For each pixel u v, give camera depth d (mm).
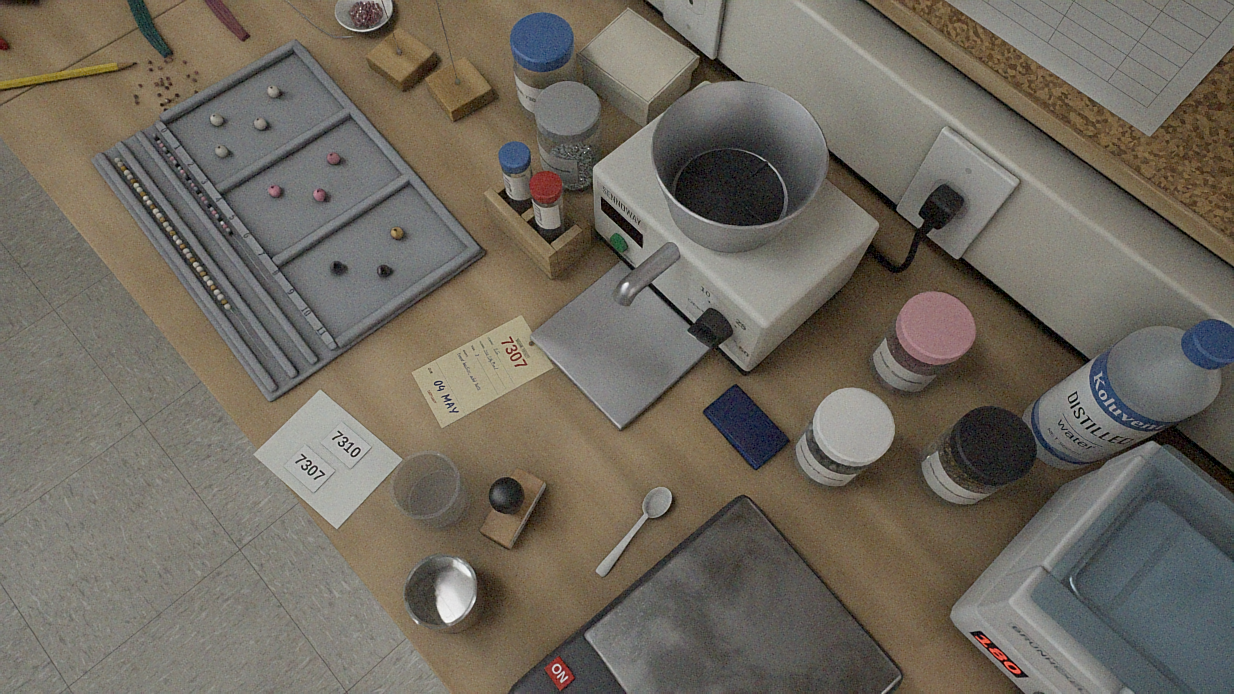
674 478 702
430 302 763
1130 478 571
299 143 812
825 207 674
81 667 1354
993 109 647
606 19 892
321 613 1386
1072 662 530
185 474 1473
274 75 851
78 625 1378
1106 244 610
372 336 750
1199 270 595
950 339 653
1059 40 568
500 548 679
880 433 624
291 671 1353
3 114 836
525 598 665
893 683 607
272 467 703
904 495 699
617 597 644
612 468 705
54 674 1351
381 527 685
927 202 680
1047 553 559
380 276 759
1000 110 646
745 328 660
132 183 796
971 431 625
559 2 900
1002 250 693
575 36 883
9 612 1386
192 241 771
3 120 833
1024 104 618
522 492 633
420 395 729
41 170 812
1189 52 511
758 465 700
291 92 844
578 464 706
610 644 614
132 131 831
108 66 852
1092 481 618
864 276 777
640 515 690
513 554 678
